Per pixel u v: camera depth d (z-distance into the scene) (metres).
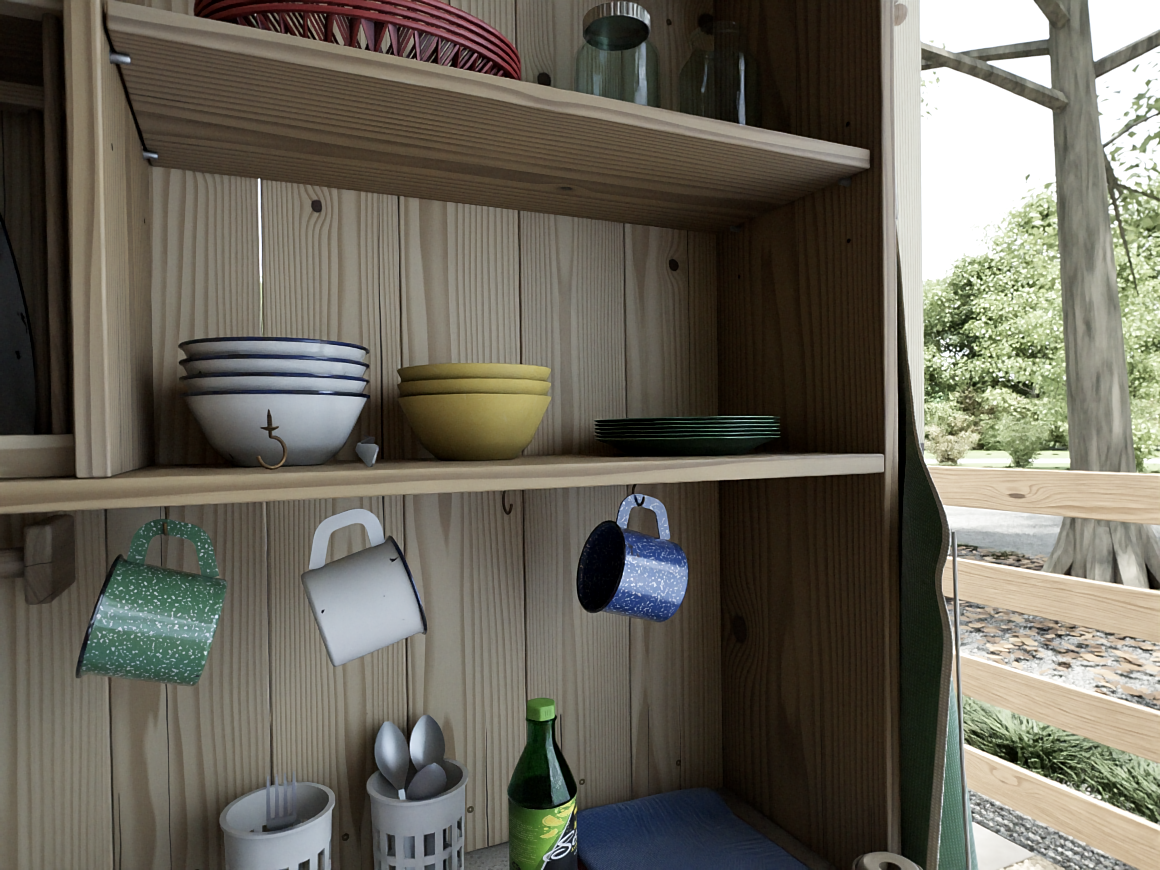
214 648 0.730
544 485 0.578
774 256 0.873
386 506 0.799
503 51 0.652
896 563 0.736
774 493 0.881
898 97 1.193
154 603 0.541
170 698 0.715
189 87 0.546
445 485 0.545
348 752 0.784
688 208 0.857
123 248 0.536
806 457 0.688
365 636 0.602
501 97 0.574
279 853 0.647
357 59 0.529
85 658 0.522
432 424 0.675
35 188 0.621
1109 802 2.651
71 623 0.681
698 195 0.811
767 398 0.889
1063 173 6.091
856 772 0.771
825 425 0.802
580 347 0.894
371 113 0.594
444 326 0.824
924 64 7.159
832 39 0.782
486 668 0.847
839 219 0.778
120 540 0.696
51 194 0.483
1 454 0.468
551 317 0.878
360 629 0.597
